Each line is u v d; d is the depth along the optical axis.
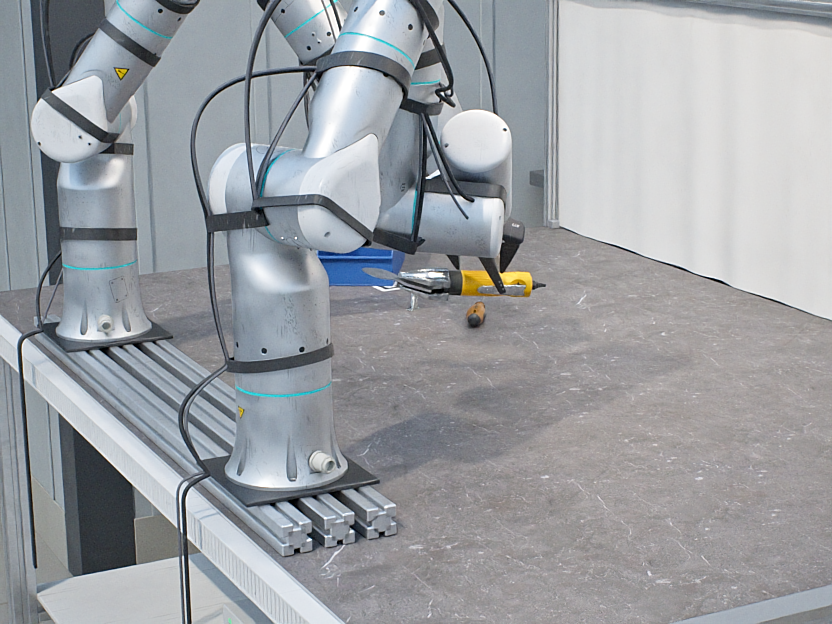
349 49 2.186
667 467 2.444
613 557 2.137
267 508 2.200
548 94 3.923
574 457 2.490
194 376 2.759
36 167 4.124
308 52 2.797
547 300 3.355
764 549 2.155
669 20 3.527
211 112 4.098
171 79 4.037
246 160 2.196
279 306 2.200
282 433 2.241
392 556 2.150
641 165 3.673
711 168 3.466
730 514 2.269
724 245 3.464
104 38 2.773
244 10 4.079
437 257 3.721
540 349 3.028
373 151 2.167
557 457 2.491
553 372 2.894
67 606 3.534
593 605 2.003
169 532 4.280
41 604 3.605
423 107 2.350
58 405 2.882
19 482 3.528
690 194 3.534
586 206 3.886
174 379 2.745
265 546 2.187
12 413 3.500
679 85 3.525
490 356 2.991
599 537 2.200
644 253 3.705
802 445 2.526
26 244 4.303
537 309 3.291
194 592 3.593
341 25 2.717
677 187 3.581
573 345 3.049
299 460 2.250
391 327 3.181
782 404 2.712
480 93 4.399
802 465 2.444
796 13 3.129
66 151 2.810
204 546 2.287
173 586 3.623
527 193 4.529
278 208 2.146
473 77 4.385
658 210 3.644
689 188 3.535
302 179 2.127
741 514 2.269
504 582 2.069
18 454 3.513
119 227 2.925
